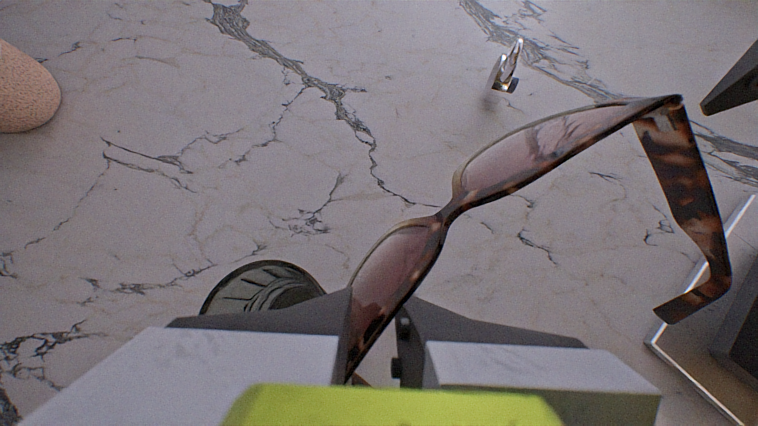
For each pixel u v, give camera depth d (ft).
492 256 0.931
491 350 0.183
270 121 1.065
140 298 0.871
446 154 1.039
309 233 0.941
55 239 0.919
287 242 0.931
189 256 0.911
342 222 0.955
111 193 0.969
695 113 1.114
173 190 0.976
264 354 0.165
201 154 1.019
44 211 0.945
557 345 0.207
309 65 1.146
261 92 1.102
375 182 1.000
